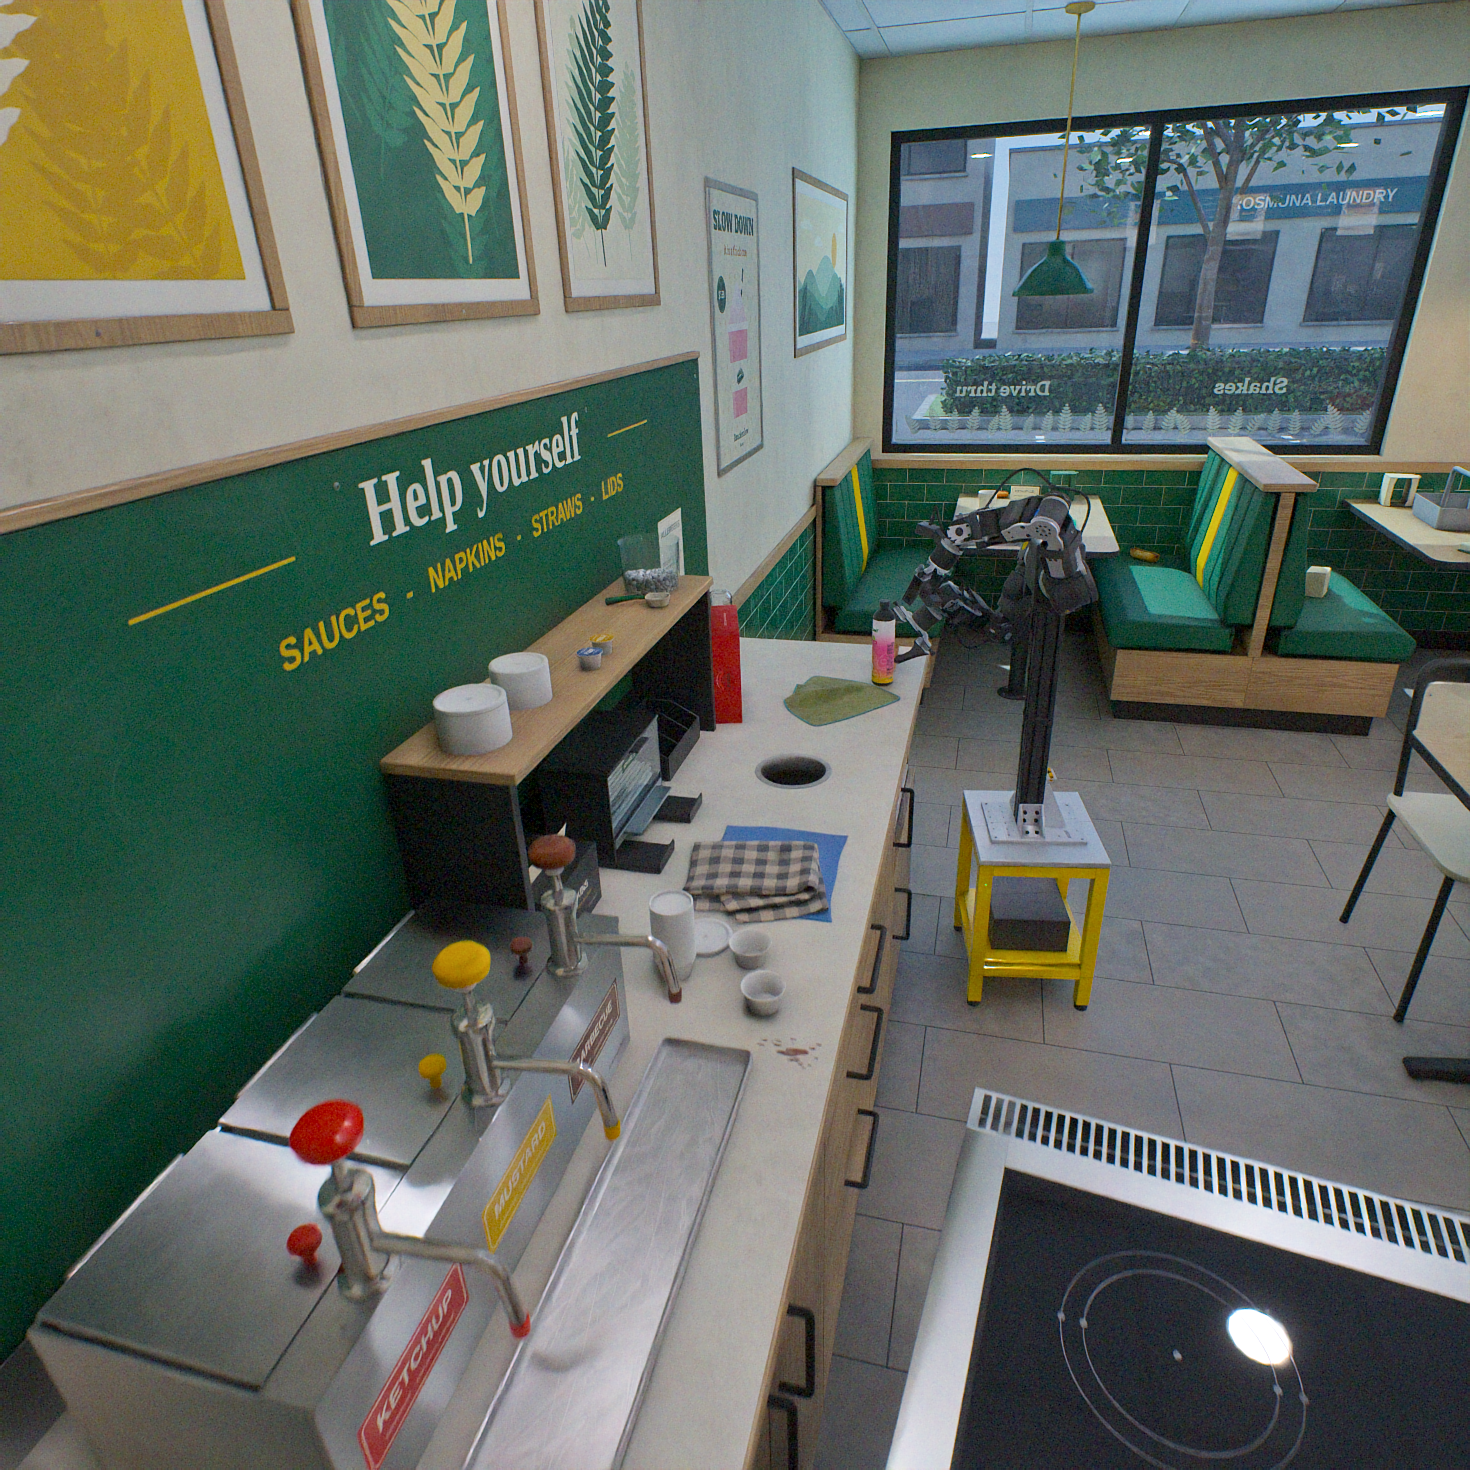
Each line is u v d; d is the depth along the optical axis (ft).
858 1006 5.294
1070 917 8.790
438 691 4.409
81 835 2.690
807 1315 3.261
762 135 9.367
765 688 7.588
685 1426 2.676
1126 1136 3.533
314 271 3.504
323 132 3.458
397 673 4.088
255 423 3.284
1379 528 13.626
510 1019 3.271
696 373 7.736
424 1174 2.701
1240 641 13.199
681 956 4.317
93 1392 2.411
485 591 4.751
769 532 11.011
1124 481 15.879
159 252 2.849
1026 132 14.358
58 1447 2.686
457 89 4.273
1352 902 9.127
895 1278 6.129
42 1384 2.697
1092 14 12.387
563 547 5.580
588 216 5.680
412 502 4.094
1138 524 16.106
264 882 3.409
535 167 5.038
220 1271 2.465
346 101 3.581
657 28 6.527
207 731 3.102
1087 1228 3.160
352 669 3.793
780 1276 3.071
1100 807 11.453
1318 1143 6.953
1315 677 12.687
